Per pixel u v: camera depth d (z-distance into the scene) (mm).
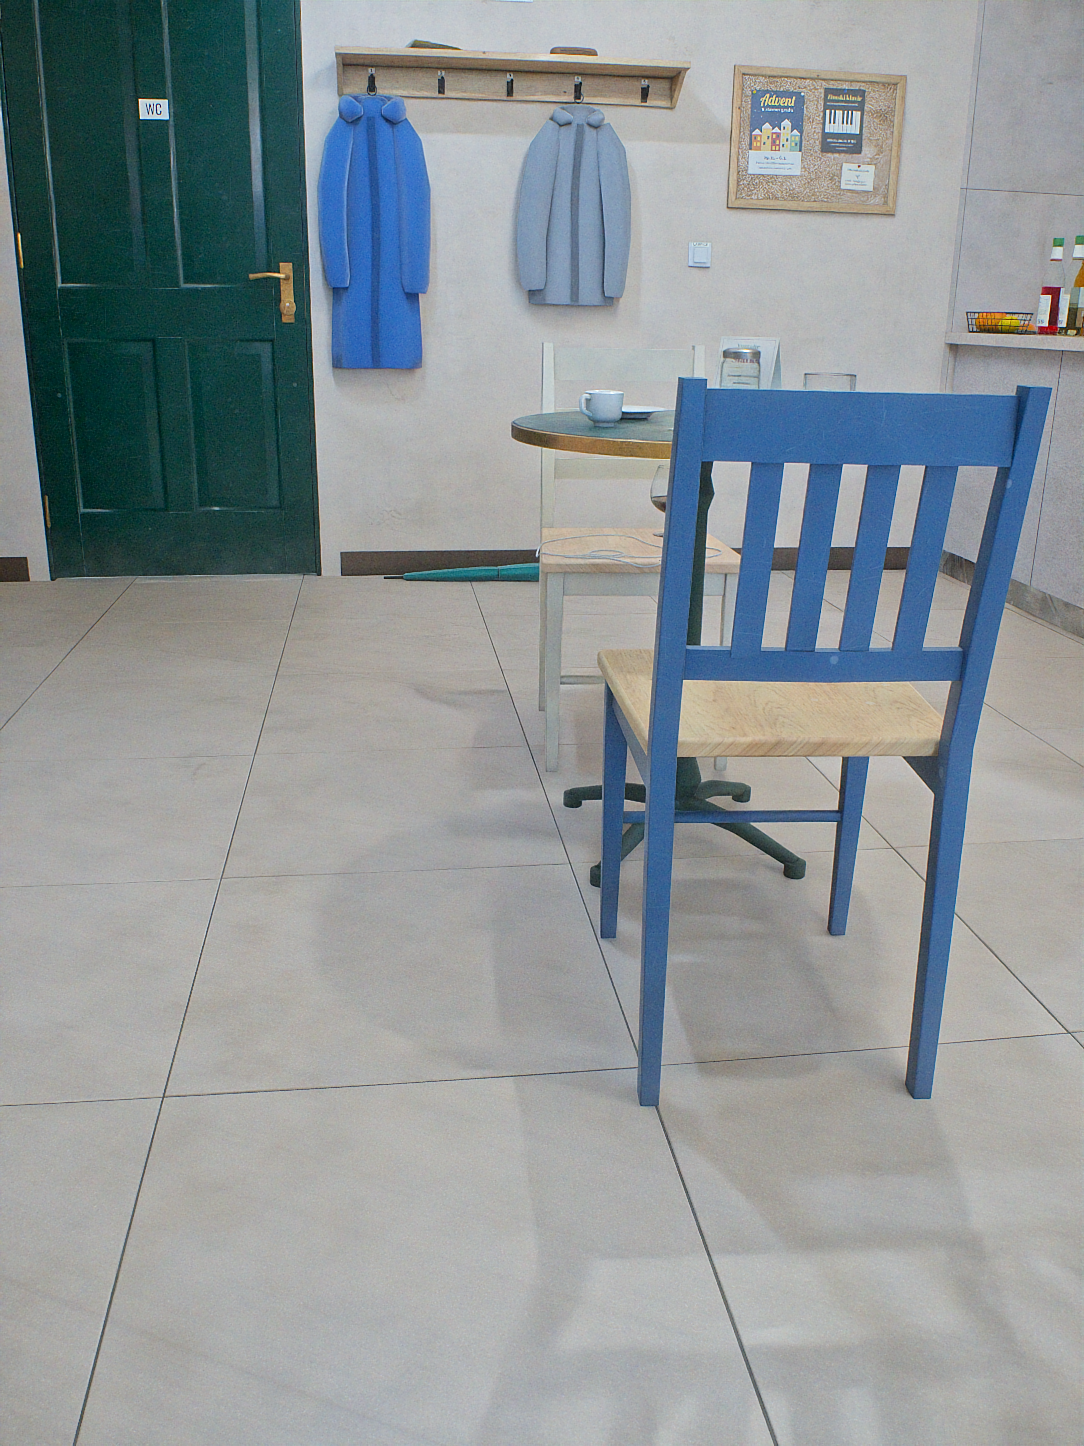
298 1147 1353
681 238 4099
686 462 1162
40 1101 1420
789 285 4201
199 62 3720
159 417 4063
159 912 1881
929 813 2313
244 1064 1503
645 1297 1151
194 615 3731
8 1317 1105
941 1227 1243
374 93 3782
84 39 3651
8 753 2545
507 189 3970
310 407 4114
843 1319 1124
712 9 3868
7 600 3897
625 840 2034
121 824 2202
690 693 1519
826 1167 1334
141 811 2261
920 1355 1083
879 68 3998
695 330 4209
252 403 4090
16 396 3971
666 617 1247
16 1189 1272
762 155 4029
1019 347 3827
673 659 1271
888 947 1814
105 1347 1076
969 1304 1142
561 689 3046
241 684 3046
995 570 1236
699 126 3985
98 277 3891
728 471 4394
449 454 4236
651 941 1381
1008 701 3012
